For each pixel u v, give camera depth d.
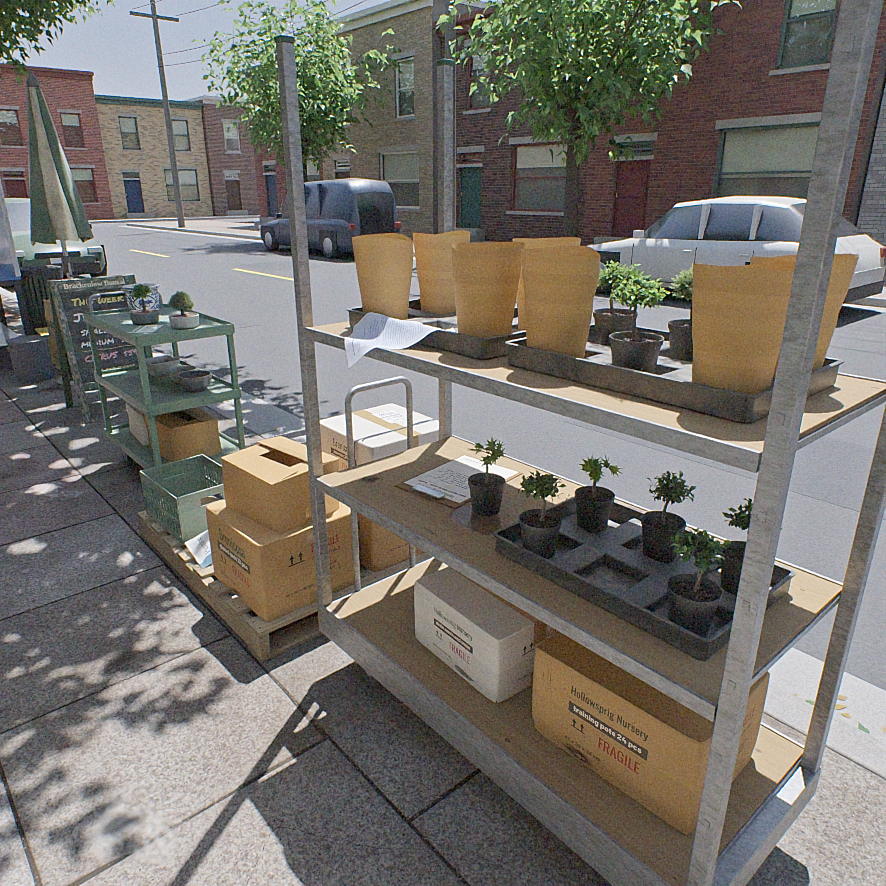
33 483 3.773
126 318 3.707
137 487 3.713
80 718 2.091
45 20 8.398
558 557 1.520
